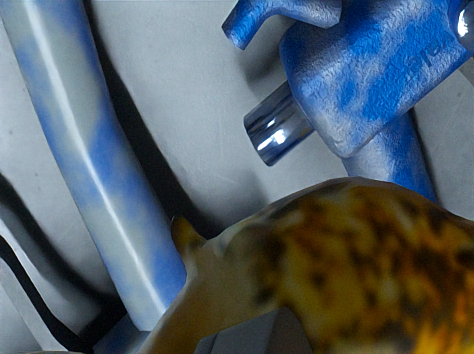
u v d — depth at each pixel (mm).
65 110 368
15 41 364
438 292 90
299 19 377
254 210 434
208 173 424
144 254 386
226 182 427
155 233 388
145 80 406
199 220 429
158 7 399
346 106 381
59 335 395
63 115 369
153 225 388
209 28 406
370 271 89
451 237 94
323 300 88
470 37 370
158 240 389
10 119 396
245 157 426
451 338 90
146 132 412
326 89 376
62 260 419
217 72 412
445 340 90
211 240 97
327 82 375
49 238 415
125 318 412
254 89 418
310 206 93
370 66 377
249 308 88
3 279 379
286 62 386
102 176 376
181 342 89
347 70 375
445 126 445
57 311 425
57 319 404
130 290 390
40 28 360
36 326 385
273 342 76
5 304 418
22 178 405
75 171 375
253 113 393
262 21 374
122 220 381
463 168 454
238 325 80
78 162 374
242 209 433
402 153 399
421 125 442
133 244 383
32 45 361
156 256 388
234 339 78
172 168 419
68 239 417
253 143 389
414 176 406
